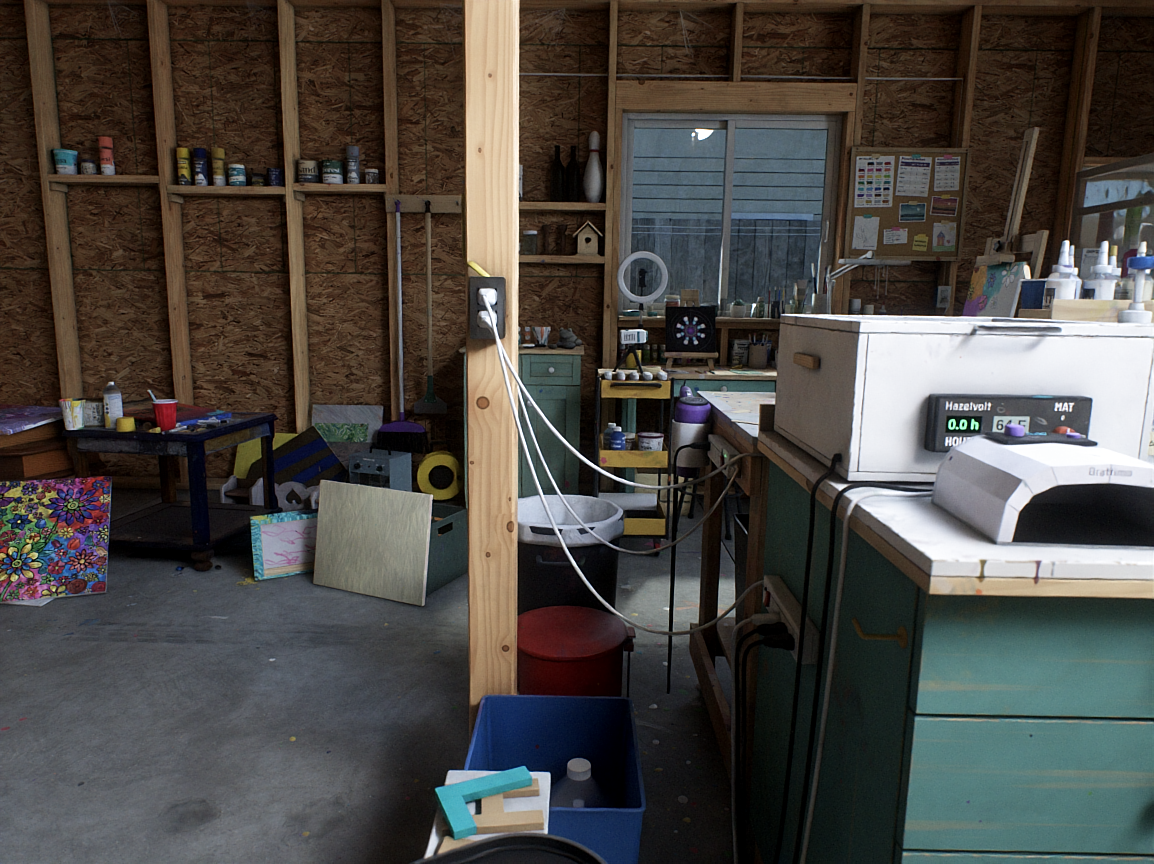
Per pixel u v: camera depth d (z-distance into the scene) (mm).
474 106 1347
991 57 4158
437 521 2963
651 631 1409
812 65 4174
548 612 1821
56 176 4178
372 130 4254
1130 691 814
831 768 1077
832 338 1101
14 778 1806
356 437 4440
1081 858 847
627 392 3289
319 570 3023
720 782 1829
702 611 2216
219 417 3447
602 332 4423
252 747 1943
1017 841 844
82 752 1911
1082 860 847
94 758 1887
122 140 4278
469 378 1426
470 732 1544
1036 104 4195
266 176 4301
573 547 1928
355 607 2818
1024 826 841
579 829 1182
